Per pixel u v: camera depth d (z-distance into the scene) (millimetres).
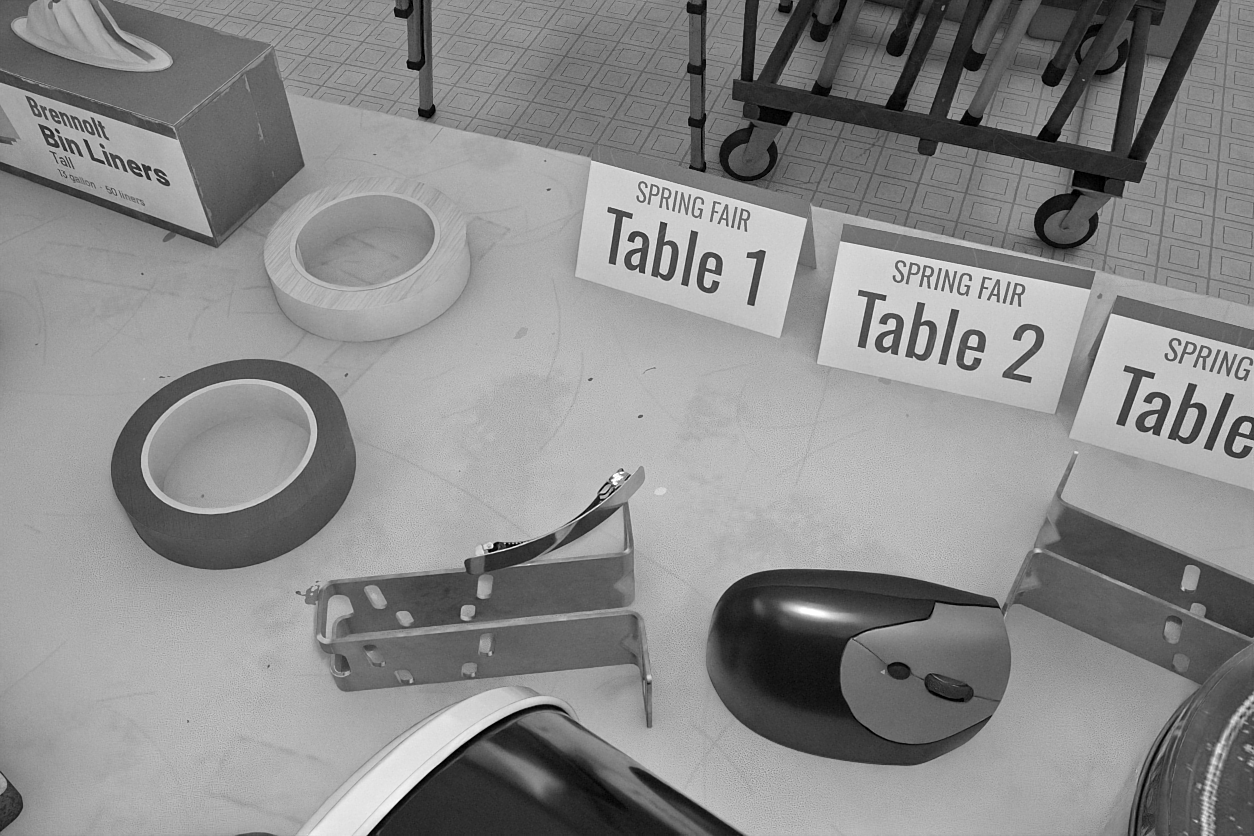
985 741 485
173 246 695
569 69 2101
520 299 660
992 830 461
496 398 613
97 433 603
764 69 1827
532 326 646
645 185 633
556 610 527
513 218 704
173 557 548
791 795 473
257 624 529
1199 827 287
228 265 683
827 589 457
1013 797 470
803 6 1942
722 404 607
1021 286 577
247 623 529
